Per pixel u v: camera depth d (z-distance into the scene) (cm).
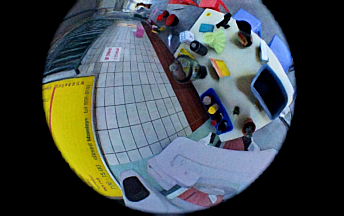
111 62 35.9
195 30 46.3
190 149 8.1
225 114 34.9
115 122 22.2
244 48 21.7
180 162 6.2
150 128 28.2
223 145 33.0
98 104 21.5
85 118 14.4
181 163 6.0
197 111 47.5
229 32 26.1
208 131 41.4
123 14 151.1
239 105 28.0
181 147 8.9
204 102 40.6
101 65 30.9
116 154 14.7
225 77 35.1
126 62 42.0
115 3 209.1
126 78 36.1
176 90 49.3
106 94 25.9
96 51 32.7
